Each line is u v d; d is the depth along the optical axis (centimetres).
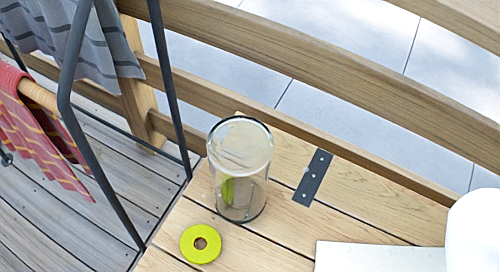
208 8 76.9
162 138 150.2
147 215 138.8
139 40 106.5
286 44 75.2
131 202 142.7
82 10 52.2
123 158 149.9
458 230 39.8
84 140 66.8
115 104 138.9
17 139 100.9
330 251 73.6
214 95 102.3
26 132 80.2
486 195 39.1
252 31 76.7
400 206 79.7
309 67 77.3
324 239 75.8
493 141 66.3
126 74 91.3
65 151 92.8
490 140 66.6
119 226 136.0
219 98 102.3
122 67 89.2
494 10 46.5
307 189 80.9
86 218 138.8
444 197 88.4
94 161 72.7
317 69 76.6
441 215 78.8
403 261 72.6
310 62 76.0
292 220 77.6
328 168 83.7
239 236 75.5
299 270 72.5
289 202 79.5
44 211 136.6
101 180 78.5
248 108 99.6
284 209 78.7
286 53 77.2
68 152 93.3
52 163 93.6
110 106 142.8
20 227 132.3
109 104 141.8
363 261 72.6
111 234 134.6
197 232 73.7
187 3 78.4
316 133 95.0
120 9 90.6
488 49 47.0
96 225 138.5
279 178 82.2
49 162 93.2
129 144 153.3
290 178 82.2
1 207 135.7
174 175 147.3
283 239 75.5
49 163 93.7
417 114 72.3
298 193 80.4
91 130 155.9
